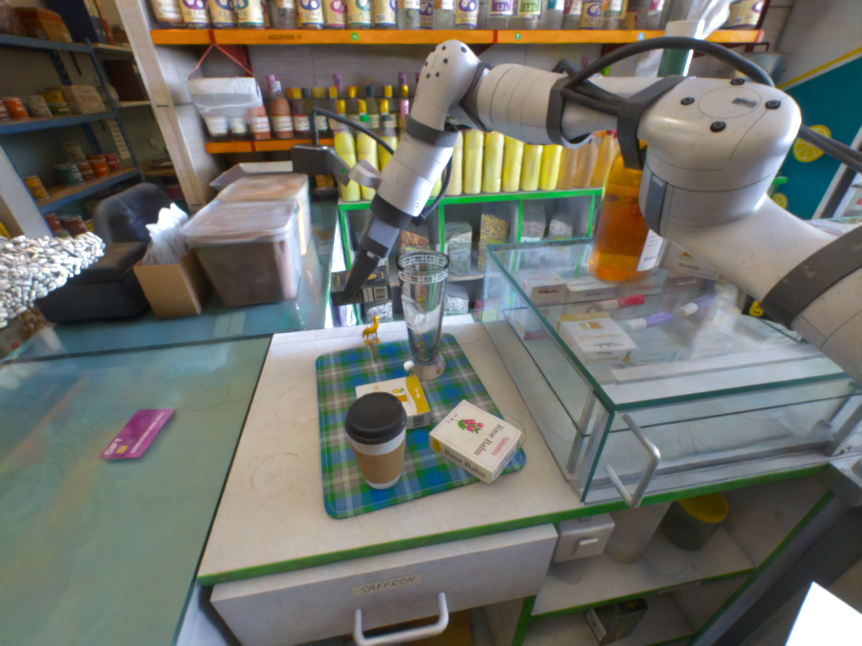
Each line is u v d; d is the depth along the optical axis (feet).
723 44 5.169
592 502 1.383
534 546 1.371
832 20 5.306
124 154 9.851
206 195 4.753
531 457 1.566
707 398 1.164
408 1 4.031
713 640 2.704
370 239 1.703
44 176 7.329
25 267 1.762
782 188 6.161
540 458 1.561
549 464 1.536
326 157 1.609
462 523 1.337
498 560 1.382
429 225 6.190
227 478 1.528
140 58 3.868
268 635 1.393
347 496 1.414
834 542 1.809
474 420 1.603
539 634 2.573
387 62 5.311
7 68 6.781
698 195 0.949
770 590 2.152
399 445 1.311
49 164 7.475
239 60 4.709
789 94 5.924
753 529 2.057
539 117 1.239
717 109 0.882
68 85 8.132
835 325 0.746
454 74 1.453
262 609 1.284
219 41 3.900
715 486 1.455
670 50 1.317
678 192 0.974
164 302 2.483
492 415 1.627
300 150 1.589
